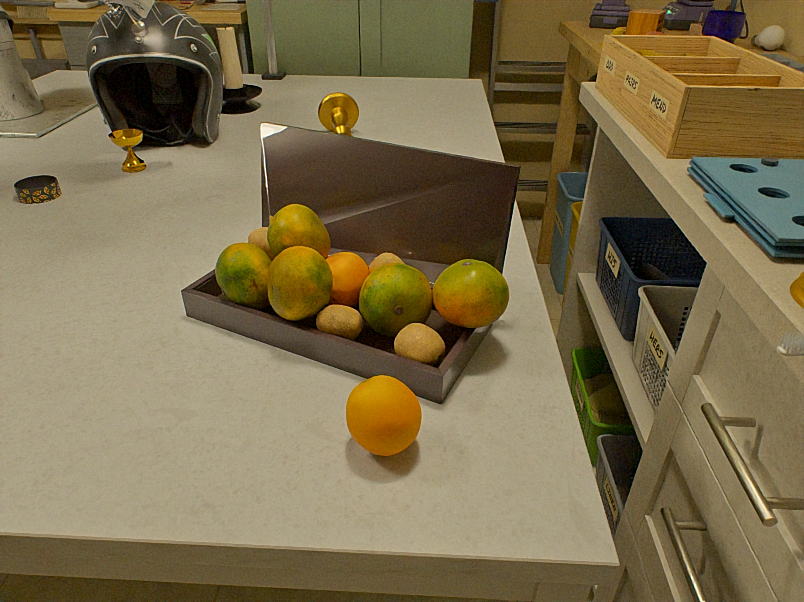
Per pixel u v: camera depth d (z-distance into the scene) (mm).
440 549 443
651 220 1287
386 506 474
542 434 542
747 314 547
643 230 1299
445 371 561
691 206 673
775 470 550
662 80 819
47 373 608
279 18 1986
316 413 563
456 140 1259
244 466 508
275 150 732
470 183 633
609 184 1263
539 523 462
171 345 649
